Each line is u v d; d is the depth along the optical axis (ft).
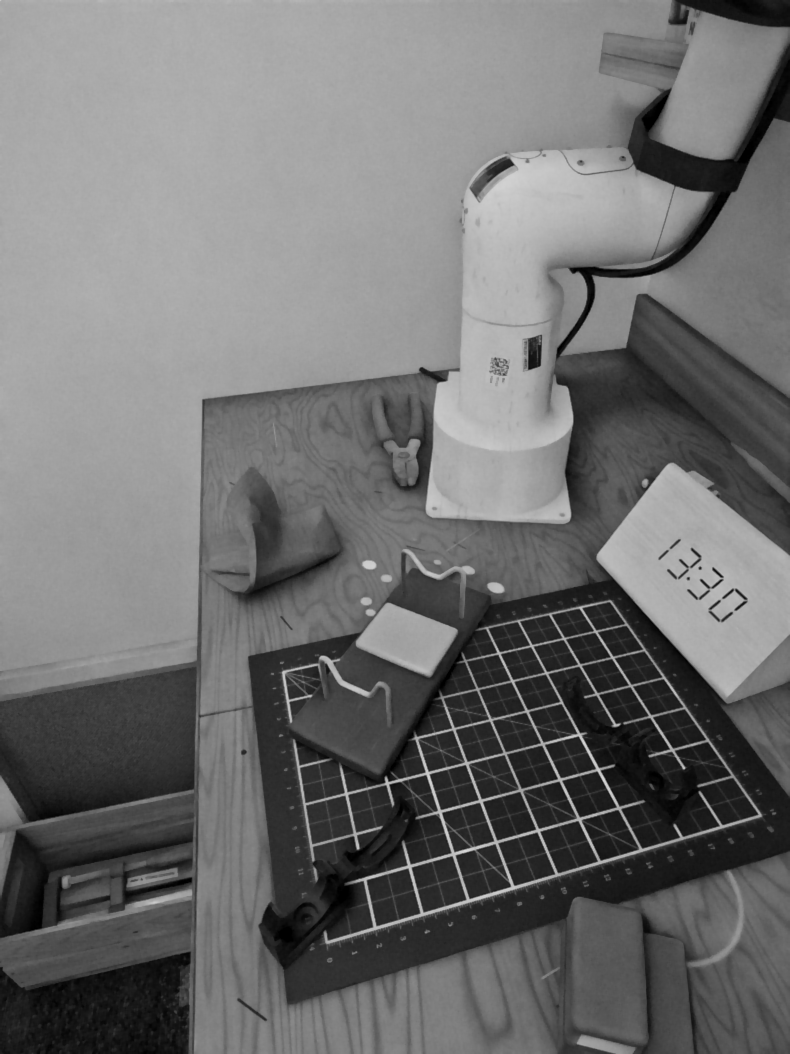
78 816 3.754
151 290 2.337
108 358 2.451
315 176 2.223
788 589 1.396
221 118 2.070
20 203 2.097
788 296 2.009
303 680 1.550
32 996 3.631
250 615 1.725
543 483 1.942
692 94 1.385
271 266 2.371
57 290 2.274
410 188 2.308
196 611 3.303
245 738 1.449
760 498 2.048
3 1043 3.472
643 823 1.275
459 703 1.492
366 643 1.549
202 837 1.285
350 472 2.205
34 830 3.745
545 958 1.116
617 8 2.108
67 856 3.972
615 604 1.710
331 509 2.056
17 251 2.177
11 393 2.456
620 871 1.209
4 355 2.368
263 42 1.975
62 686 3.428
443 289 2.554
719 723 1.438
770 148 1.991
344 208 2.303
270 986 1.094
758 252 2.101
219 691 1.545
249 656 1.608
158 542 3.001
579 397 2.549
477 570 1.834
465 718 1.462
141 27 1.897
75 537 2.894
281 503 2.085
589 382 2.638
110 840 3.963
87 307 2.327
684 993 1.012
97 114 1.999
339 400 2.574
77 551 2.941
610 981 0.958
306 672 1.568
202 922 1.170
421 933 1.139
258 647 1.643
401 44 2.049
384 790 1.338
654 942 1.065
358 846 1.254
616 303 2.743
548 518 1.971
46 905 3.735
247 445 2.345
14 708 3.249
